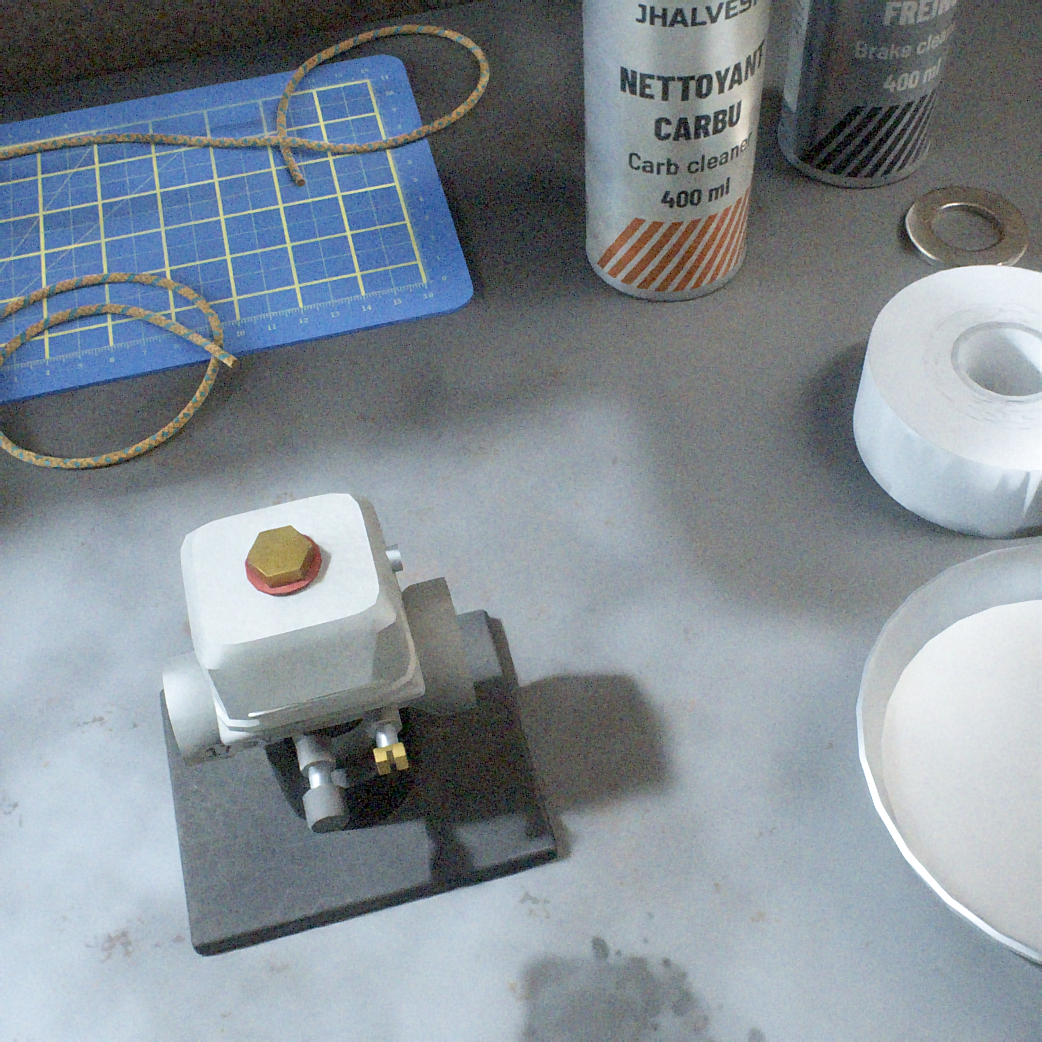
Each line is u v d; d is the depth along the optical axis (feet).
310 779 1.242
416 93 2.114
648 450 1.681
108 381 1.782
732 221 1.758
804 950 1.312
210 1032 1.291
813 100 1.867
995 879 1.289
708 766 1.430
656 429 1.700
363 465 1.686
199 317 1.838
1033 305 1.625
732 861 1.368
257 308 1.843
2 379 1.787
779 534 1.599
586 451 1.684
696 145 1.625
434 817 1.381
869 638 1.512
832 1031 1.267
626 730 1.459
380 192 1.971
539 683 1.497
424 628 1.233
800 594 1.549
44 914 1.366
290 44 2.204
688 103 1.575
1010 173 1.950
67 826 1.421
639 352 1.777
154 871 1.388
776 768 1.425
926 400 1.545
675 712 1.469
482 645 1.497
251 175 2.005
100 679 1.523
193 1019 1.299
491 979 1.309
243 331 1.819
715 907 1.341
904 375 1.568
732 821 1.393
